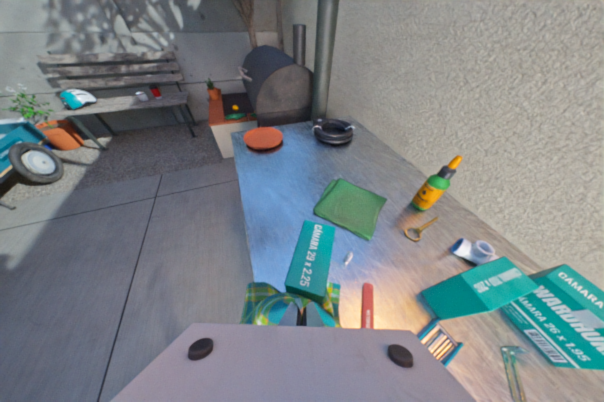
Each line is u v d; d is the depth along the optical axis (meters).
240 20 2.042
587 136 0.423
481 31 0.550
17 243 1.252
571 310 0.217
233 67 2.324
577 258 0.481
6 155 1.413
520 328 0.270
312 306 0.109
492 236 0.385
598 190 0.427
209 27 1.995
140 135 2.313
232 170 1.860
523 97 0.502
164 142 2.214
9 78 1.762
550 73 0.451
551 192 0.496
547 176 0.496
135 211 1.467
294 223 0.396
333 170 0.529
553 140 0.471
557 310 0.228
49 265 1.153
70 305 1.005
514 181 0.562
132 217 1.425
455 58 0.628
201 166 1.905
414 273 0.326
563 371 0.241
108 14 1.682
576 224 0.469
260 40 2.227
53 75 1.782
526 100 0.498
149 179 1.736
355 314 0.280
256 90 0.847
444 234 0.385
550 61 0.446
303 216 0.410
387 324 0.272
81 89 1.986
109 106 1.854
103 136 2.278
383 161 0.566
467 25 0.577
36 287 1.064
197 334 0.053
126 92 2.133
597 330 0.202
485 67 0.561
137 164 1.903
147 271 1.142
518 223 0.577
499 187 0.600
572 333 0.221
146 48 1.939
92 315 0.975
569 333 0.223
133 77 1.982
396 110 0.914
